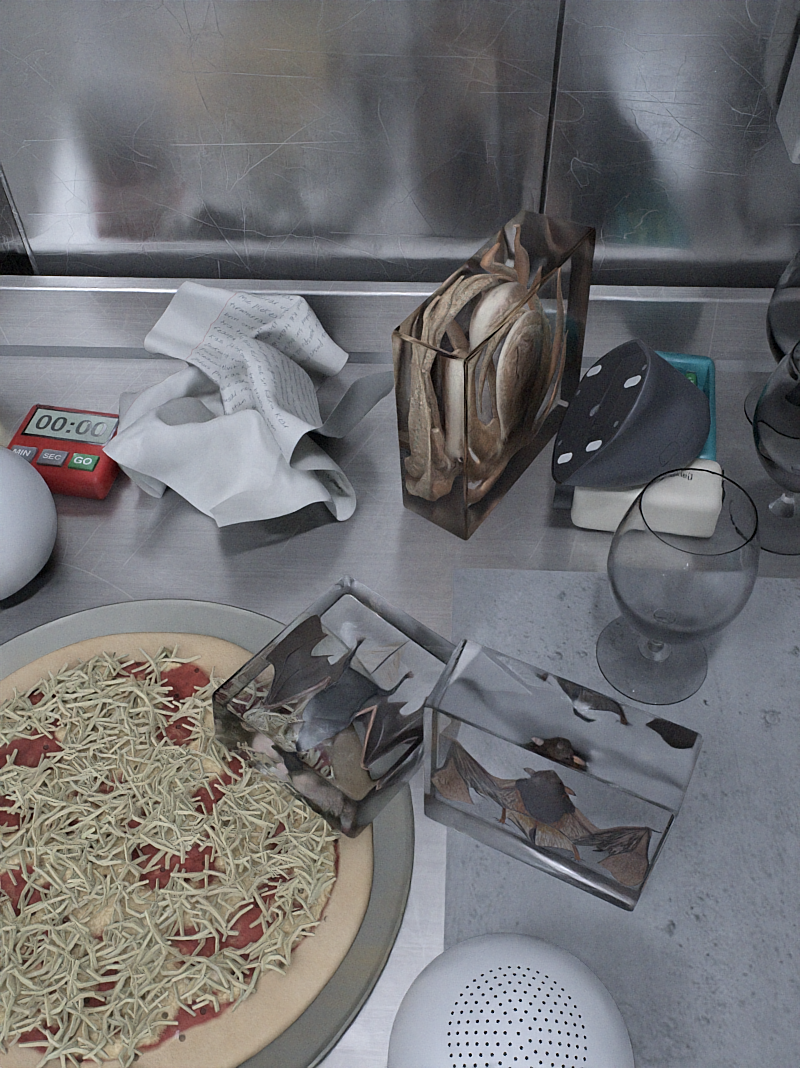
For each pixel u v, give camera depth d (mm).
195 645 587
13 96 648
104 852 504
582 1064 373
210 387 726
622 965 478
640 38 599
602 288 714
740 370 745
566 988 391
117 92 642
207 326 709
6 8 605
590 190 678
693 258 715
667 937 486
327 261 733
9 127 665
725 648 589
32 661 585
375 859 509
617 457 579
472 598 615
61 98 647
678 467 608
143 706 556
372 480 683
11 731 546
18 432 689
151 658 578
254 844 504
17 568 586
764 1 579
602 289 714
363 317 732
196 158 675
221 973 464
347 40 609
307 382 689
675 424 595
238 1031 456
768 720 558
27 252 741
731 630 597
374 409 727
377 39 608
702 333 727
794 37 594
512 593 617
